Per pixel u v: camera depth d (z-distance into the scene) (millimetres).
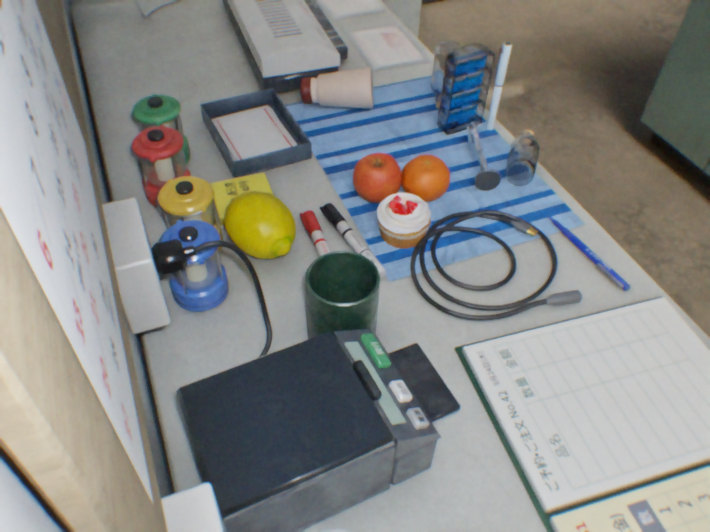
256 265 749
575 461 574
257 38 988
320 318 604
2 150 177
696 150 1931
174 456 581
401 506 553
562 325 682
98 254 355
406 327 690
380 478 533
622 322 686
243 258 601
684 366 648
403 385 543
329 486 496
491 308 704
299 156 880
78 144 424
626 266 761
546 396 620
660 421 604
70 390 180
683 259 1784
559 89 2396
